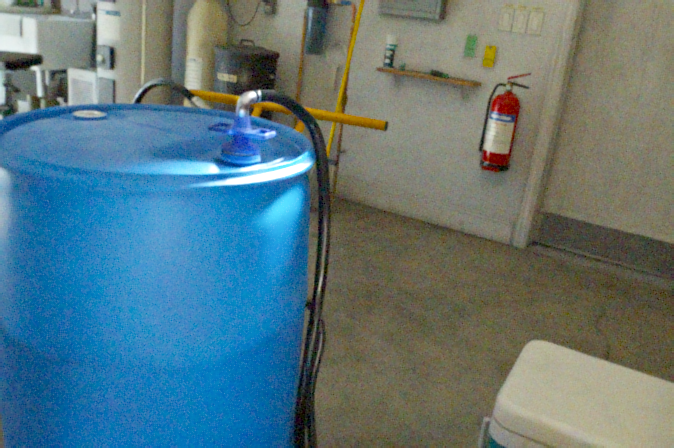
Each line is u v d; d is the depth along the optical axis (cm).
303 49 364.2
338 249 297.8
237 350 86.0
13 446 91.7
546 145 309.9
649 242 307.9
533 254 322.0
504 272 293.8
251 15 379.2
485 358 215.8
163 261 76.7
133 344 79.0
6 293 81.8
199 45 362.5
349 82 357.1
